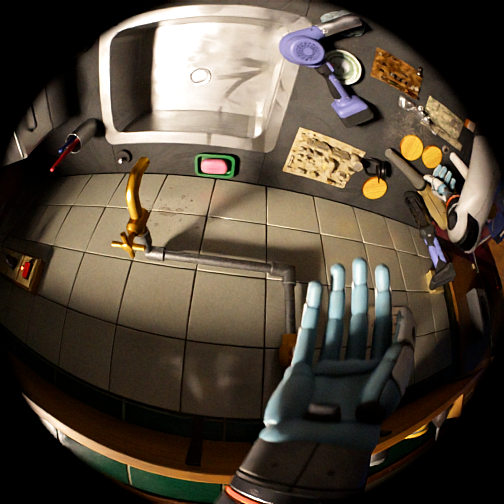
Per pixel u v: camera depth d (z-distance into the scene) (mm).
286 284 446
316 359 402
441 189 295
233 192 603
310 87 361
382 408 64
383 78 271
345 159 498
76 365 290
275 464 50
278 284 480
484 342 456
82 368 292
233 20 248
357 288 170
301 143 501
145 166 304
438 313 515
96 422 188
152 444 196
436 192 322
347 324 454
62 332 316
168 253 431
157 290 423
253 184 635
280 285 479
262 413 329
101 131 435
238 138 502
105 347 334
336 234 591
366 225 642
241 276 477
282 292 471
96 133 436
